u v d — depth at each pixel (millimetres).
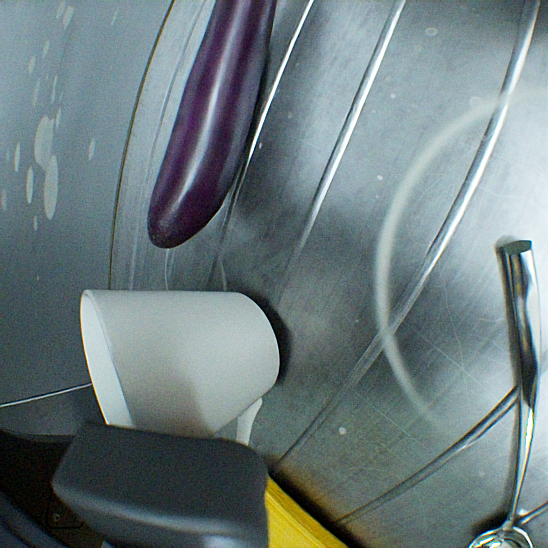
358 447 123
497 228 78
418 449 101
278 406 160
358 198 114
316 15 112
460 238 87
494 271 80
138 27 216
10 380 313
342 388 127
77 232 312
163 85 225
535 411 62
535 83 57
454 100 80
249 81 121
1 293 258
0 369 291
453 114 81
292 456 156
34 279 292
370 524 119
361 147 110
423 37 81
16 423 346
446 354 94
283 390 156
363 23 96
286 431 158
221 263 183
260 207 154
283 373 154
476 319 85
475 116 75
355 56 103
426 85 86
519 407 68
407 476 105
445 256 92
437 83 83
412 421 104
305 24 117
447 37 74
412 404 104
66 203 281
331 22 107
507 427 75
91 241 334
